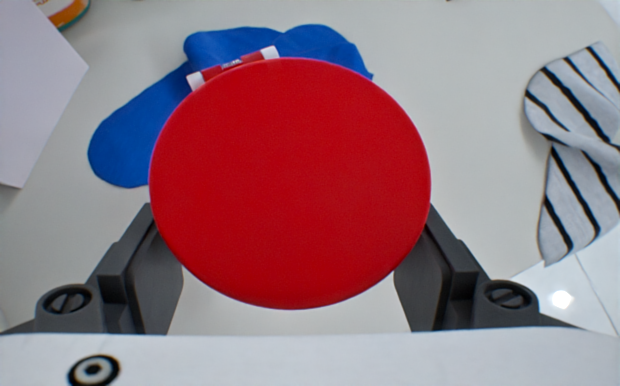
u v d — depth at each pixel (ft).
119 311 0.284
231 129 0.333
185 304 1.113
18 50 0.917
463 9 1.371
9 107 0.965
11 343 0.166
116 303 0.292
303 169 0.336
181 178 0.327
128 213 1.152
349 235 0.336
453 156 1.256
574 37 1.387
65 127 1.188
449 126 1.275
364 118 0.344
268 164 0.334
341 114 0.342
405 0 1.360
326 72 0.344
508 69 1.335
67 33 1.250
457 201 1.228
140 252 0.318
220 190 0.329
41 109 1.092
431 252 0.323
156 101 1.217
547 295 3.706
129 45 1.256
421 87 1.296
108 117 1.199
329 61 1.250
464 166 1.252
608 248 3.845
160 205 0.324
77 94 1.211
